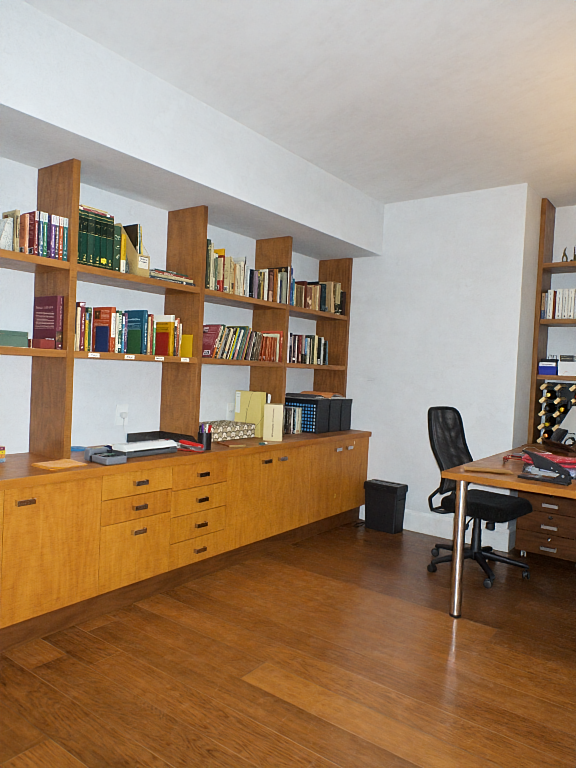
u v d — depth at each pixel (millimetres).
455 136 3238
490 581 3294
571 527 3677
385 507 4338
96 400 3216
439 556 3840
